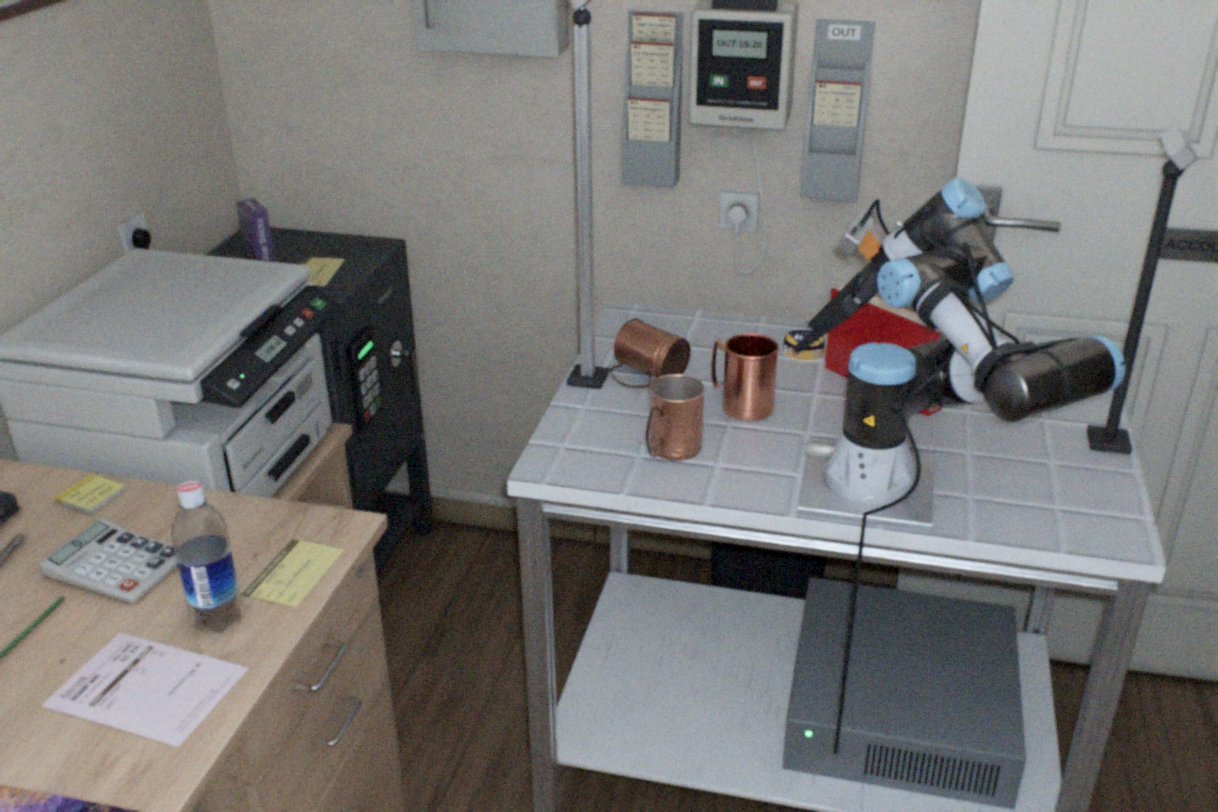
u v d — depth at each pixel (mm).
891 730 2015
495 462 3016
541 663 1964
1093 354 1480
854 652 2182
